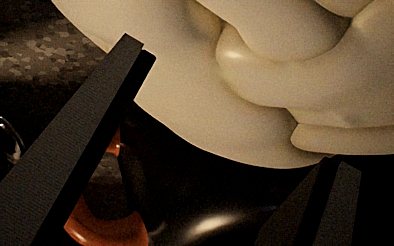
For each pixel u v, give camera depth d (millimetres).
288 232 128
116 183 398
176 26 167
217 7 162
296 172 265
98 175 394
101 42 198
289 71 171
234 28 172
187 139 209
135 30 168
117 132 309
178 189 282
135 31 168
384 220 264
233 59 174
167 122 199
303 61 168
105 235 293
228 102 184
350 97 174
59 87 349
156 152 290
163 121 201
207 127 193
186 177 280
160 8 164
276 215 139
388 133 192
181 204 281
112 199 409
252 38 166
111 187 401
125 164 308
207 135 196
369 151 198
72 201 115
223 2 160
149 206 292
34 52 334
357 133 193
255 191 268
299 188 135
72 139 118
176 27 167
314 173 132
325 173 131
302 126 194
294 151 203
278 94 177
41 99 355
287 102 179
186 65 179
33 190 112
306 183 133
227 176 272
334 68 168
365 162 263
